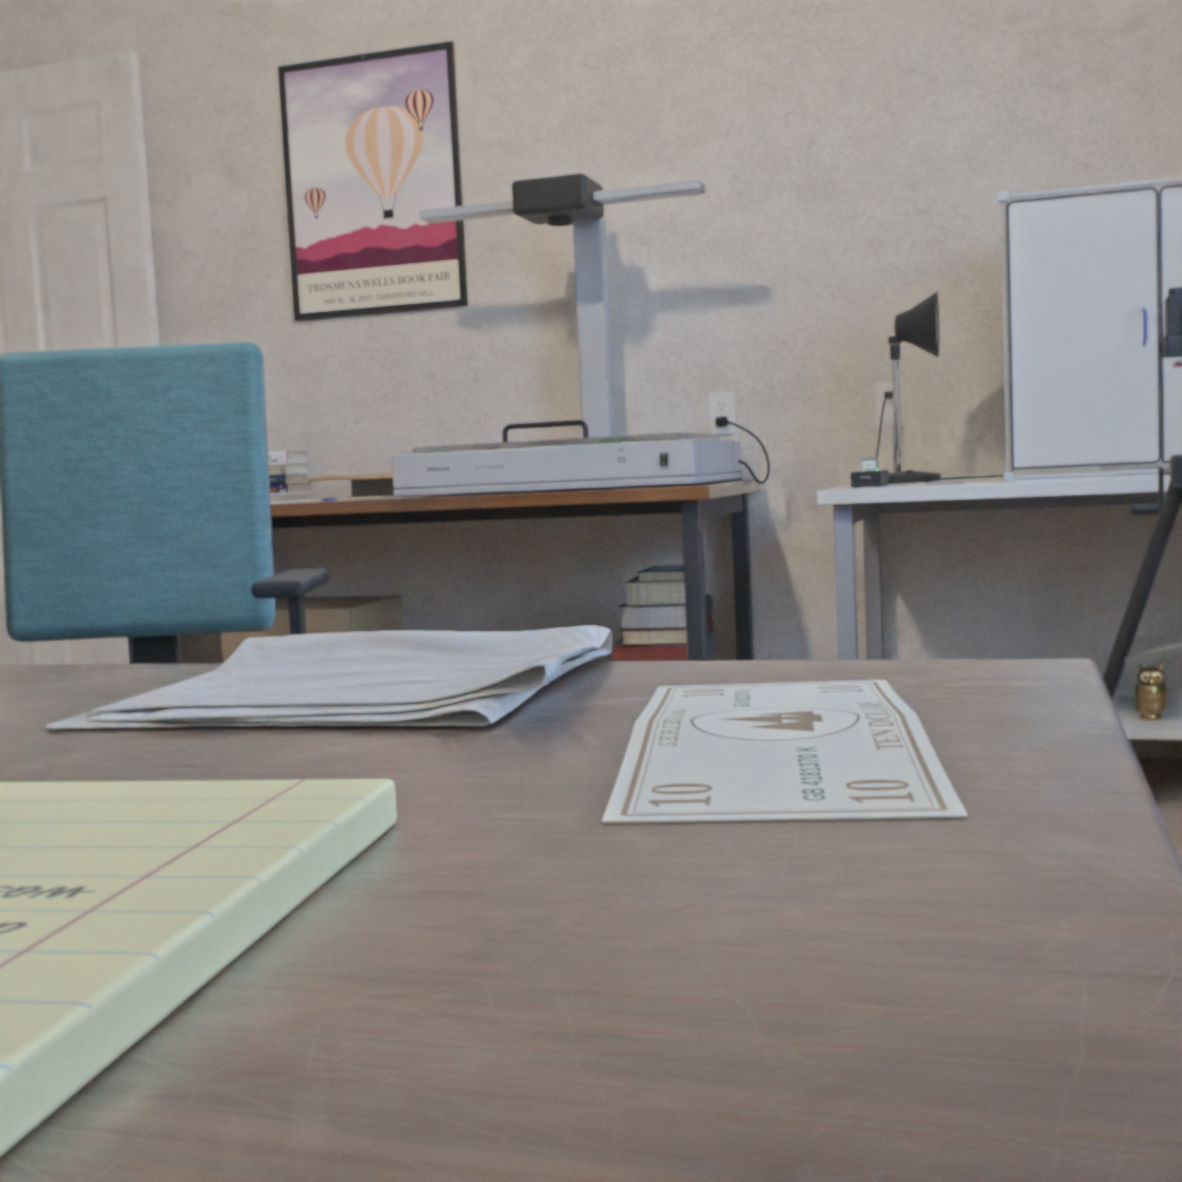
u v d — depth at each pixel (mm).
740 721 327
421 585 4000
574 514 3760
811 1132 135
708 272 3672
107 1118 145
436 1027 165
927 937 188
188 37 4042
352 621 3572
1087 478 2798
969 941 186
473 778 300
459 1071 153
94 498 2207
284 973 186
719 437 3526
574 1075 150
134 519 2207
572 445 3163
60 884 202
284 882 209
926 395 3543
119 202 3956
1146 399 2740
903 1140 133
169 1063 159
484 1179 129
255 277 4056
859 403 3593
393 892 220
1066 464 2795
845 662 444
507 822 261
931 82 3465
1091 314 2754
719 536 3734
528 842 246
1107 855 222
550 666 375
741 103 3604
